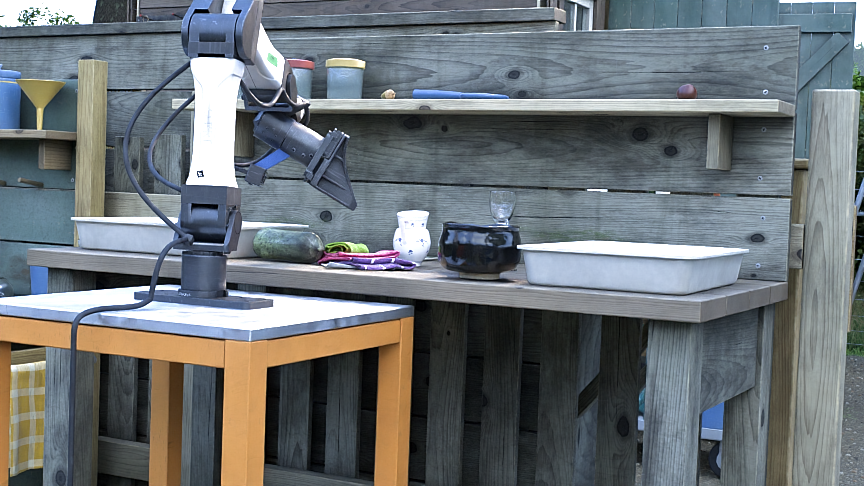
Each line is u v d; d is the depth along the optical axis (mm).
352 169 2457
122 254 2134
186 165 2837
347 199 2069
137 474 2796
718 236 2120
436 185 2372
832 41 6804
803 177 2203
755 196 2172
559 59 2248
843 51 6806
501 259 1818
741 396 2056
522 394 2460
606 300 1696
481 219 2328
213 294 1742
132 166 2827
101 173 2748
